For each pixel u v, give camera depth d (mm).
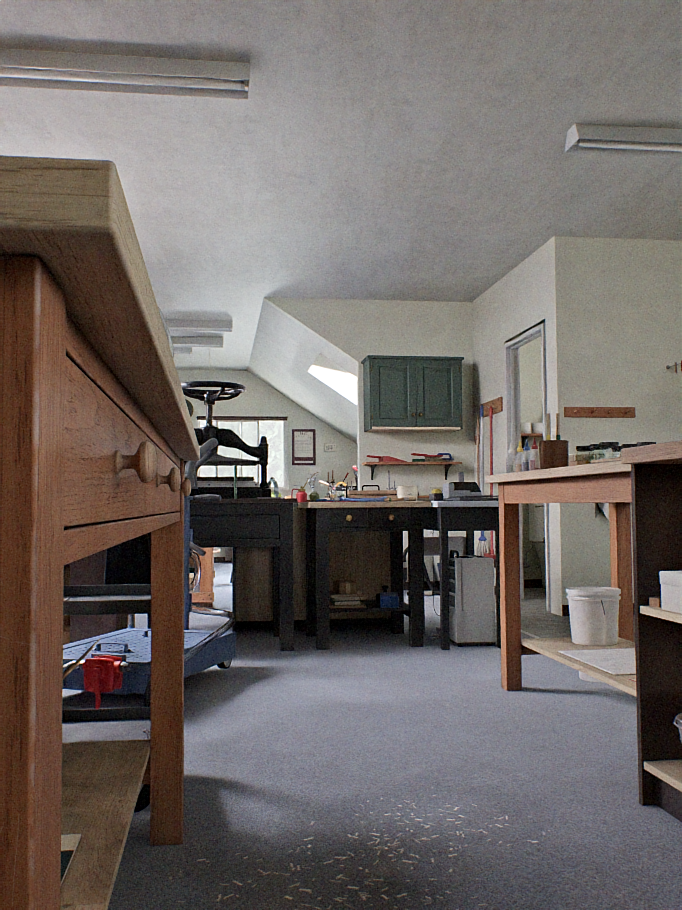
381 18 3358
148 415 1069
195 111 4138
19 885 370
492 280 7301
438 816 2150
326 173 4922
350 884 1768
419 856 1907
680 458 1991
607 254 6148
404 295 7803
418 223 5808
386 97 4009
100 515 639
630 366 6126
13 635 375
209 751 2735
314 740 2854
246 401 12058
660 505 2264
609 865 1852
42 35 3462
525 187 5162
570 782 2405
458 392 7685
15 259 384
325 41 3521
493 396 7444
